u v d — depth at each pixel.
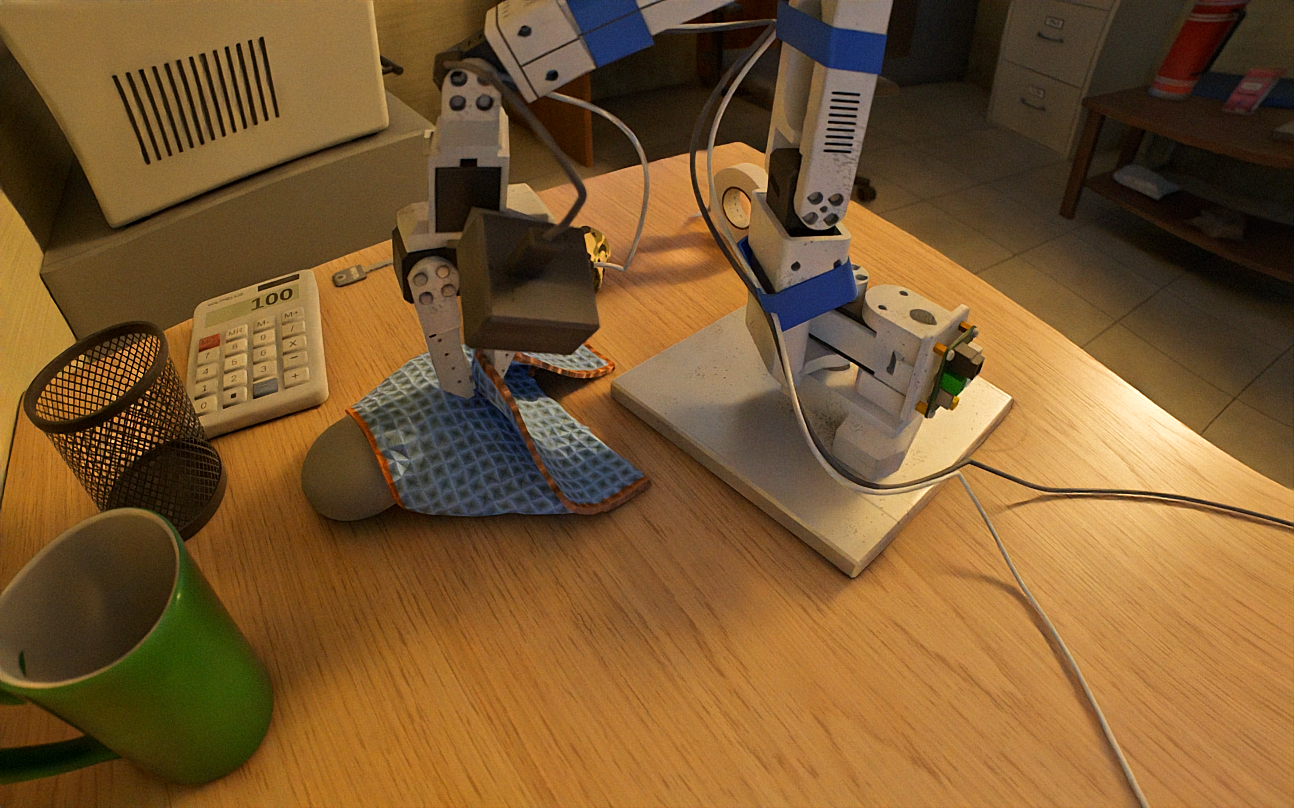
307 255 0.733
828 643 0.305
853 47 0.249
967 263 1.992
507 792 0.258
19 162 0.620
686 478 0.377
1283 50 2.358
